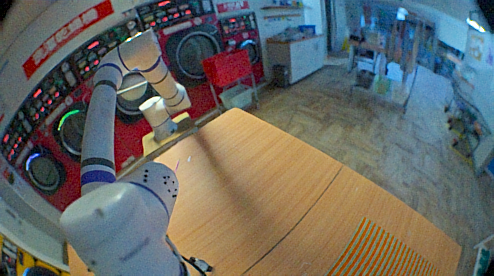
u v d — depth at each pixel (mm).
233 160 710
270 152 700
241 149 749
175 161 781
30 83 519
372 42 2077
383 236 329
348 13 4413
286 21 2519
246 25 2063
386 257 277
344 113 1957
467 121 658
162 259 120
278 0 2145
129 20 1163
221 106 2498
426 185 903
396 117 1674
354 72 2921
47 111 822
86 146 230
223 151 764
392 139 1441
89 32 867
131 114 1621
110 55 382
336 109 2053
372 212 402
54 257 716
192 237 483
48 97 781
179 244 467
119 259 80
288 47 2244
